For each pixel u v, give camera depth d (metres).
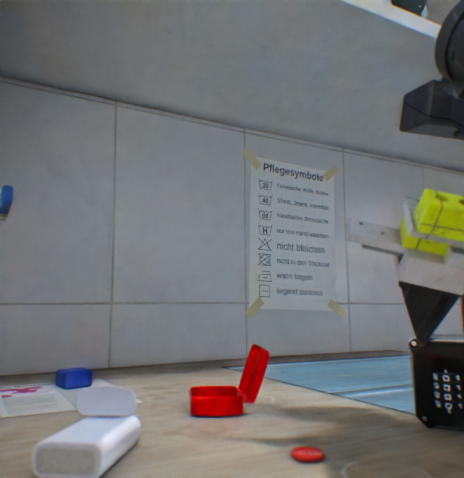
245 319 0.862
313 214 0.967
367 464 0.278
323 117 0.859
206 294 0.829
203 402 0.396
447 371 0.346
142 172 0.798
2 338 0.668
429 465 0.276
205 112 0.833
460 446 0.313
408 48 0.635
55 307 0.706
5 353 0.667
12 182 0.698
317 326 0.939
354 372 0.657
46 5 0.540
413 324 0.337
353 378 0.603
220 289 0.844
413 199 0.315
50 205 0.720
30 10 0.549
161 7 0.545
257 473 0.264
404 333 1.053
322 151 1.001
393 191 1.091
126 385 0.562
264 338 0.876
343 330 0.970
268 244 0.904
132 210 0.781
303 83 0.730
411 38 0.611
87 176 0.752
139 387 0.547
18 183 0.702
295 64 0.673
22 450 0.308
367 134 0.946
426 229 0.280
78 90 0.751
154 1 0.535
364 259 1.022
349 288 0.992
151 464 0.280
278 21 0.573
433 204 0.271
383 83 0.733
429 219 0.276
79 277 0.728
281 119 0.866
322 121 0.878
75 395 0.498
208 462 0.283
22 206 0.701
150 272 0.784
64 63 0.669
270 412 0.414
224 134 0.887
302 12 0.556
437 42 0.310
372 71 0.696
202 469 0.271
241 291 0.864
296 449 0.297
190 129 0.853
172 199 0.819
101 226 0.753
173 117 0.840
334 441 0.326
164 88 0.743
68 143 0.744
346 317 0.978
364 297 1.009
